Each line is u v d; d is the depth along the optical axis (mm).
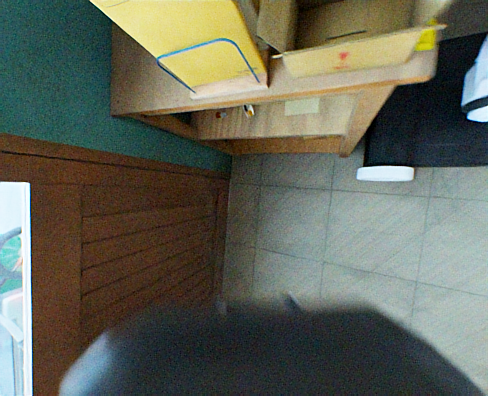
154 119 613
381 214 951
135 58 492
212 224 1156
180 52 280
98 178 542
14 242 2221
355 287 1011
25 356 462
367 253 982
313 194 1077
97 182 541
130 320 699
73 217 498
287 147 998
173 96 446
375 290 975
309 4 308
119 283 642
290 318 66
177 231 881
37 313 451
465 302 839
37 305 450
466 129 696
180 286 939
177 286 913
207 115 794
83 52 480
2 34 363
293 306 75
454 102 706
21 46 386
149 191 720
